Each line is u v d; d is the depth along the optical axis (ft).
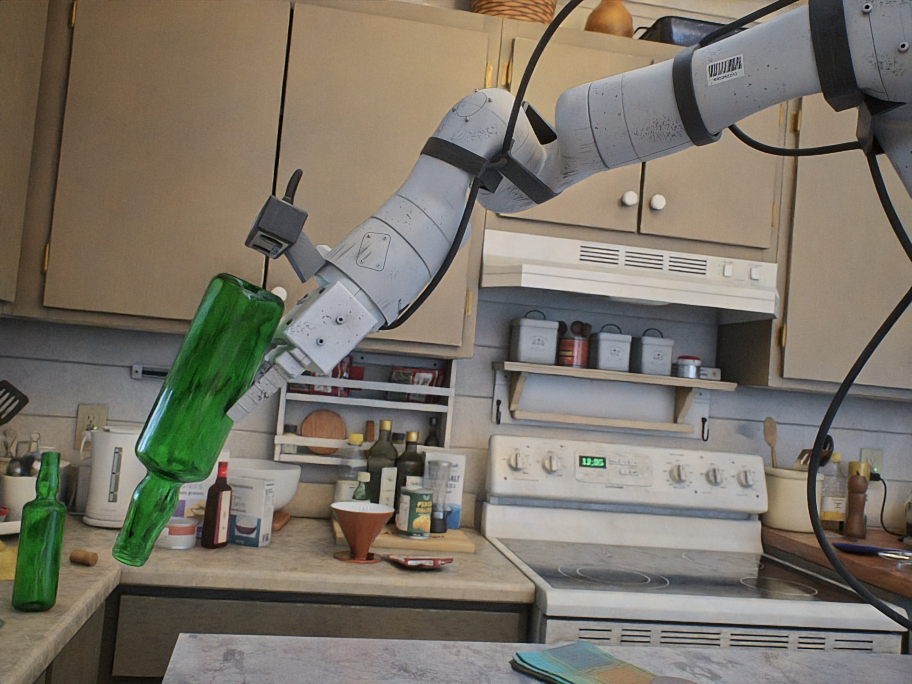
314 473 7.661
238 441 7.561
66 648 4.369
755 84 2.009
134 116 6.500
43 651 3.744
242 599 5.511
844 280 7.439
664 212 7.185
